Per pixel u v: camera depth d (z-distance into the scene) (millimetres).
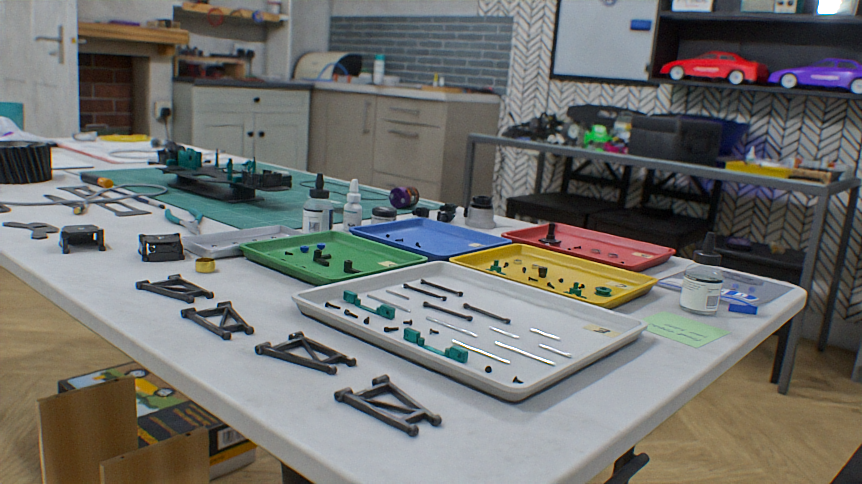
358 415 466
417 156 3712
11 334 2339
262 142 3995
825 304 2899
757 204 3038
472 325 644
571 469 420
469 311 683
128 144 1776
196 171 1199
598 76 3451
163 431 1552
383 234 982
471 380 517
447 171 3651
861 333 2804
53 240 831
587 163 3460
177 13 3879
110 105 3695
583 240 1046
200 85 3621
